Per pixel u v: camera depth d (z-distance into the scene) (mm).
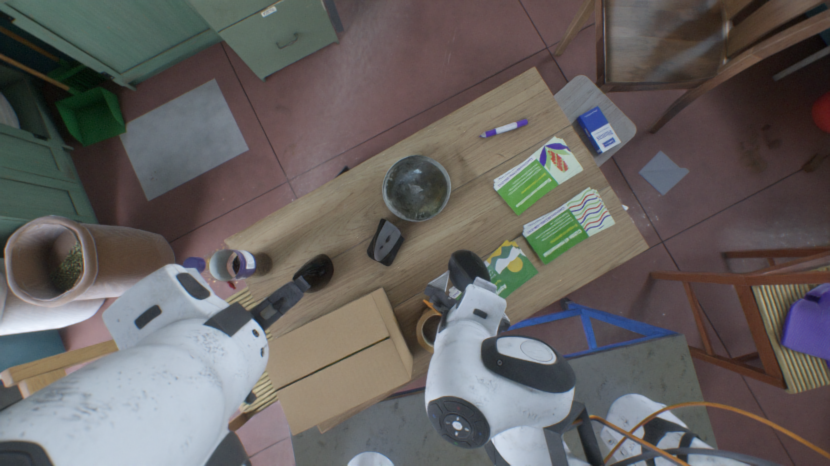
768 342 997
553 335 1434
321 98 1560
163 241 1467
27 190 1279
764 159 1464
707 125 1485
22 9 1105
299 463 775
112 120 1585
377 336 590
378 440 773
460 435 319
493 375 340
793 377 966
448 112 1532
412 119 1536
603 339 1425
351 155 1532
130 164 1566
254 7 1190
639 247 738
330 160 1533
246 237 771
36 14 1135
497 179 760
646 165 1477
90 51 1326
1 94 1470
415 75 1553
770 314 984
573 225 744
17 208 1208
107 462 119
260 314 311
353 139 1538
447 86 1543
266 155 1546
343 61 1571
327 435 778
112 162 1570
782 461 1361
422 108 1538
